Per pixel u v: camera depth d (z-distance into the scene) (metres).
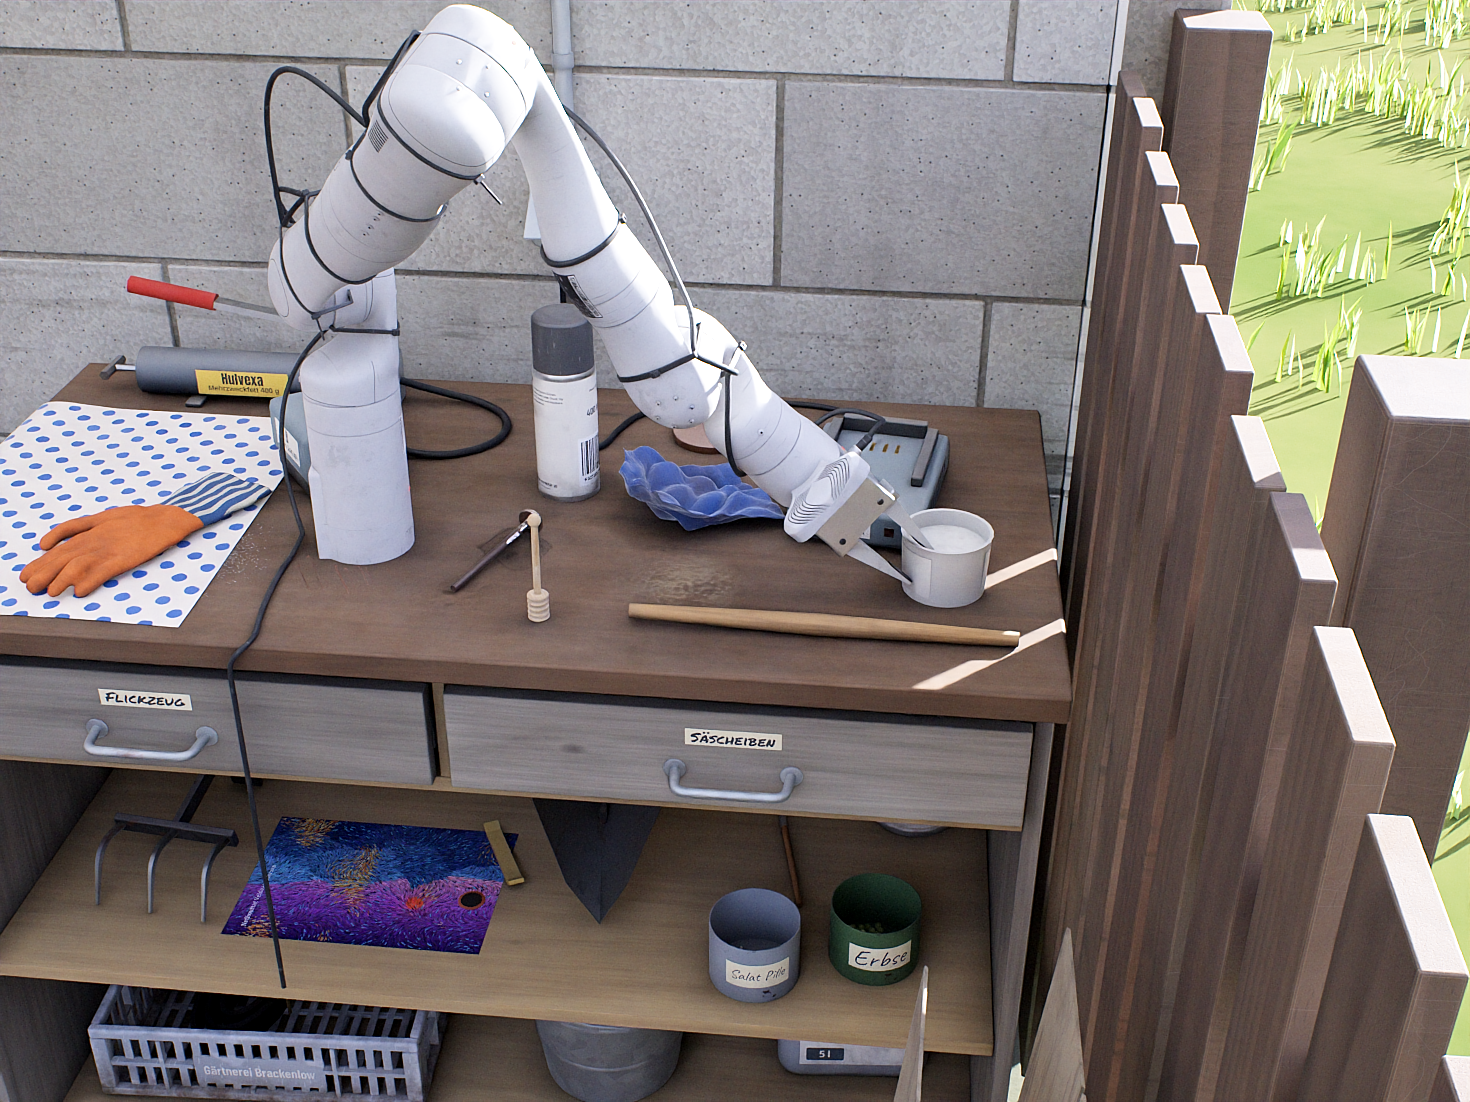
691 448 1.916
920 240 1.973
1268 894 0.909
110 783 2.165
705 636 1.591
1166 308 1.381
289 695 1.612
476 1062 2.165
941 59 1.872
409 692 1.597
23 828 1.968
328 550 1.702
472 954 1.907
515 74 1.195
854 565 1.706
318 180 2.012
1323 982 0.839
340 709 1.614
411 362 2.117
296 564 1.697
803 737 1.577
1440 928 0.677
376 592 1.653
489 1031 2.211
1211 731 1.095
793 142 1.931
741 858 2.052
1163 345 1.396
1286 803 0.881
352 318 1.581
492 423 1.977
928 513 1.676
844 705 1.536
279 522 1.771
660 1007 1.840
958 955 1.913
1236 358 1.132
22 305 2.130
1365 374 1.001
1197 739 1.134
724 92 1.910
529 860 2.045
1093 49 1.847
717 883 2.013
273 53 1.940
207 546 1.724
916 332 2.032
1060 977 1.222
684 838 2.083
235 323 2.114
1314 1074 0.796
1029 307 2.004
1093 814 1.642
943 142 1.914
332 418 1.618
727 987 1.848
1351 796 0.782
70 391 2.043
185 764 1.667
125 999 2.152
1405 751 1.056
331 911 1.964
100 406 2.001
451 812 2.122
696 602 1.643
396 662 1.562
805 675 1.537
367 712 1.613
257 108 1.976
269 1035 2.041
